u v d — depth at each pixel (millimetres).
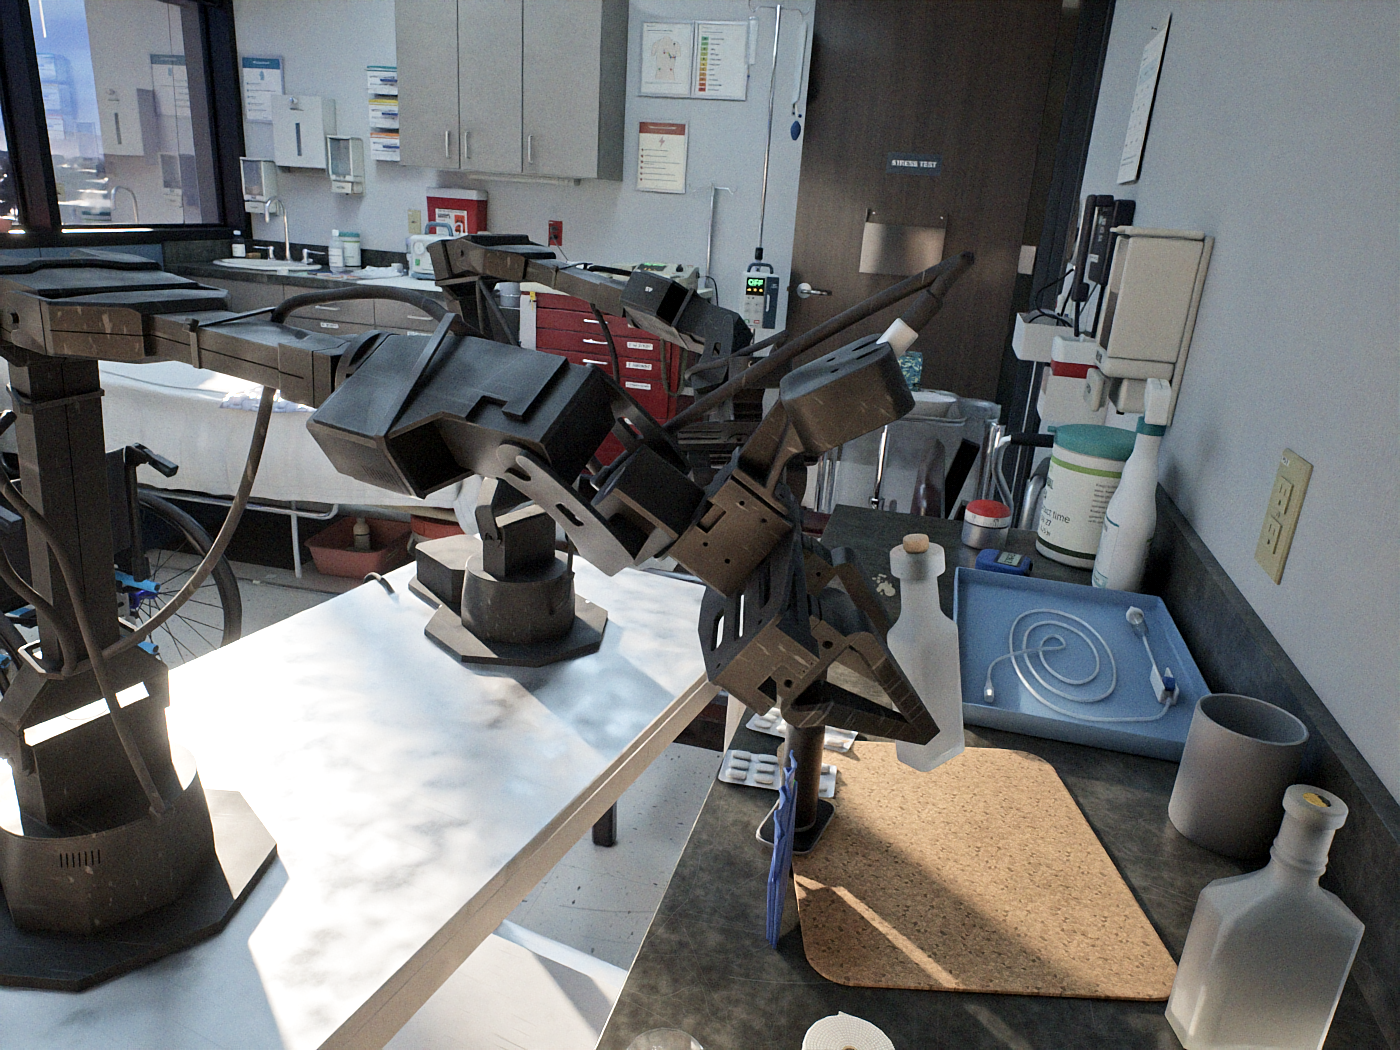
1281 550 868
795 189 4190
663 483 400
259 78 4672
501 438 381
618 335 4013
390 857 737
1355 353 785
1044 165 3911
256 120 4738
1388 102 794
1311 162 952
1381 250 766
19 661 1826
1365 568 713
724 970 578
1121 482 1187
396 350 419
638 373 4040
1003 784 784
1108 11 2702
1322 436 827
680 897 636
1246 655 877
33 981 598
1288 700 769
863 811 736
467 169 4205
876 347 374
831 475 3203
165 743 691
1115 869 689
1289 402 916
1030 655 1021
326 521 3872
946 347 4042
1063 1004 571
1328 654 753
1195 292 1293
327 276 4347
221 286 4377
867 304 382
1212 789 711
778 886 573
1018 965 594
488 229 4605
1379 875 594
